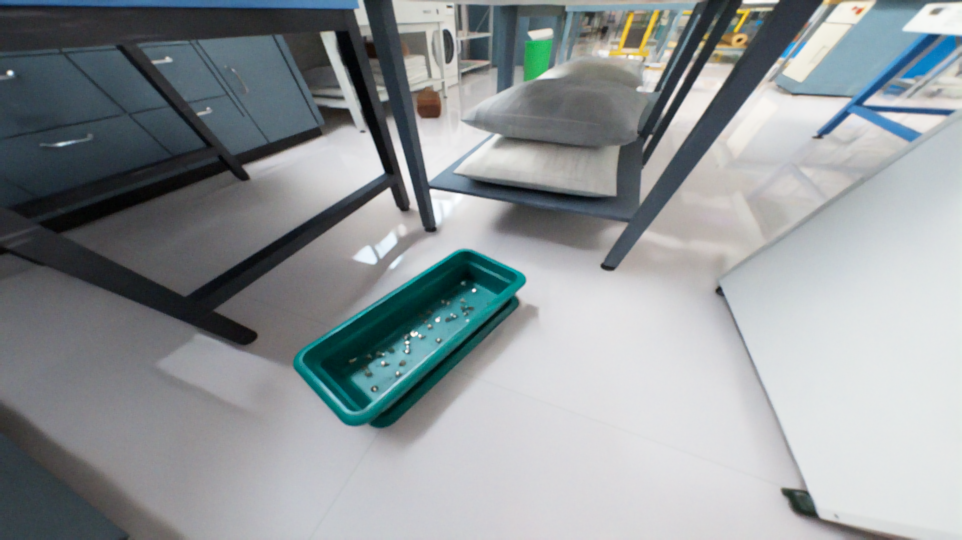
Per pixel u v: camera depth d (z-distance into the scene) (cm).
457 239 102.3
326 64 241.1
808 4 34.9
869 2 215.7
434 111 217.1
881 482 37.2
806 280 54.9
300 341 70.9
